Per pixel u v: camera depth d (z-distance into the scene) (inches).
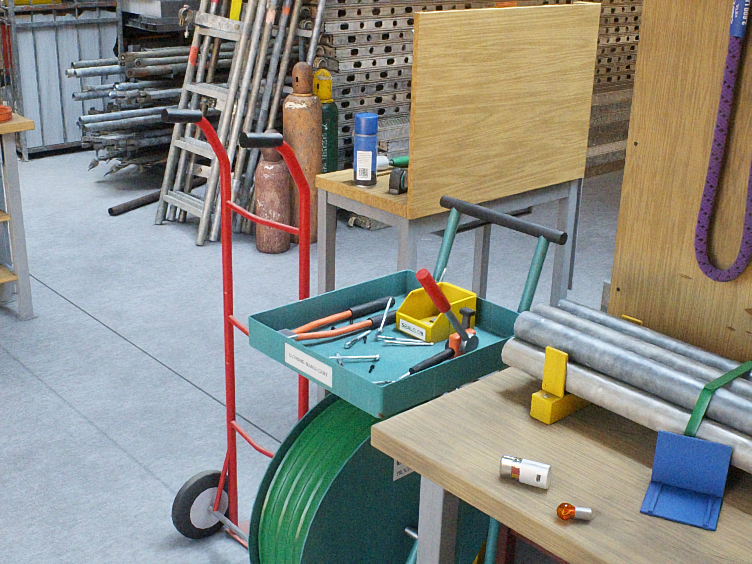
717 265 66.87
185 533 101.62
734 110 63.34
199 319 159.90
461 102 100.55
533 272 77.43
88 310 162.09
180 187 208.42
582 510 49.50
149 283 174.63
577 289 177.85
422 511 59.83
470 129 102.70
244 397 134.67
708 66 64.02
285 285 175.61
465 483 53.18
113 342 150.41
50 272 178.47
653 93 67.63
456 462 54.83
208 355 147.05
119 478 114.42
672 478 52.58
